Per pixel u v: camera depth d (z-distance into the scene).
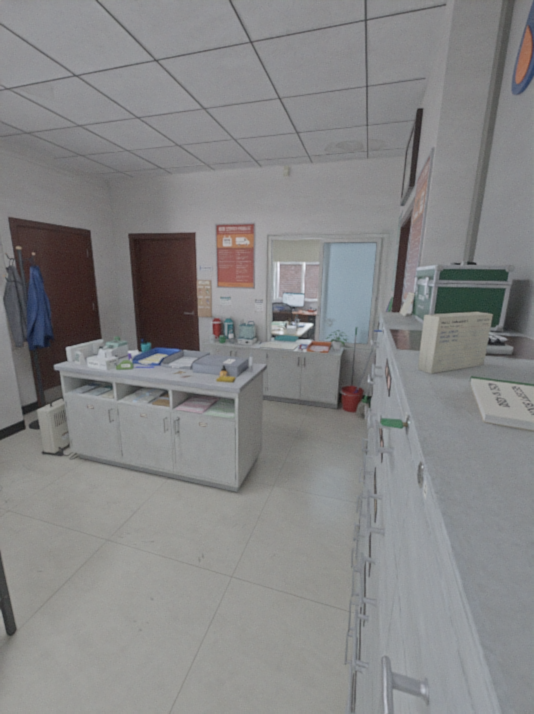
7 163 3.224
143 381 2.341
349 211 3.666
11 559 1.795
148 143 3.193
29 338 3.073
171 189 4.214
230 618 1.508
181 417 2.314
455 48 1.480
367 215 3.622
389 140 3.024
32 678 1.273
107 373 2.388
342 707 1.204
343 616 1.525
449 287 1.020
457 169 1.578
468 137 1.538
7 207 3.257
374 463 0.992
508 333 1.005
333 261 3.876
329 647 1.397
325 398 3.860
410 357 0.684
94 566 1.761
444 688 0.191
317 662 1.342
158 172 4.113
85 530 2.005
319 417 3.655
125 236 4.561
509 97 1.291
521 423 0.365
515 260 1.111
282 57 1.893
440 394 0.471
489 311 1.006
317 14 1.578
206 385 2.166
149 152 3.431
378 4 1.512
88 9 1.571
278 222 3.917
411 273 2.006
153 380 2.282
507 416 0.372
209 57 1.904
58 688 1.244
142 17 1.614
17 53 1.899
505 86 1.345
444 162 1.586
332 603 1.585
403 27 1.650
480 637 0.154
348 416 3.694
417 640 0.266
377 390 1.177
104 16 1.612
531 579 0.184
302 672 1.308
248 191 3.938
